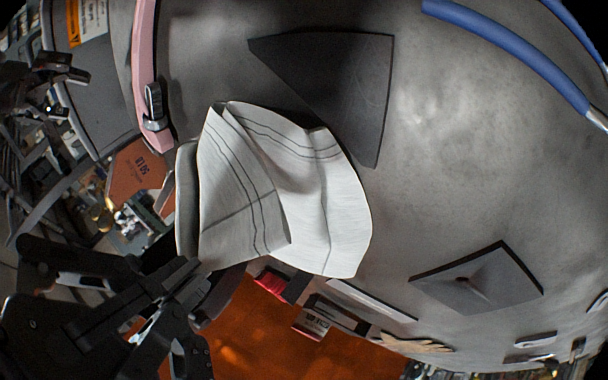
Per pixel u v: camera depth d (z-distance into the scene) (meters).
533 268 0.080
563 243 0.054
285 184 0.138
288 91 0.109
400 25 0.053
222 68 0.116
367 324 0.372
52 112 0.148
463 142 0.075
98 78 0.240
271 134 0.123
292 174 0.129
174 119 0.195
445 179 0.094
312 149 0.109
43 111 0.128
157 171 0.292
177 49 0.117
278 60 0.091
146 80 0.147
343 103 0.093
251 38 0.086
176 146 0.240
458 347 0.250
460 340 0.224
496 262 0.096
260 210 0.126
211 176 0.141
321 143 0.111
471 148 0.074
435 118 0.076
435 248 0.132
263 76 0.108
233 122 0.135
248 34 0.088
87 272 0.056
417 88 0.072
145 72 0.138
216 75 0.123
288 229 0.122
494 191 0.079
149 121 0.174
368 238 0.161
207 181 0.141
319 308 0.466
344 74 0.081
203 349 0.077
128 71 0.172
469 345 0.222
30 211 0.453
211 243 0.127
